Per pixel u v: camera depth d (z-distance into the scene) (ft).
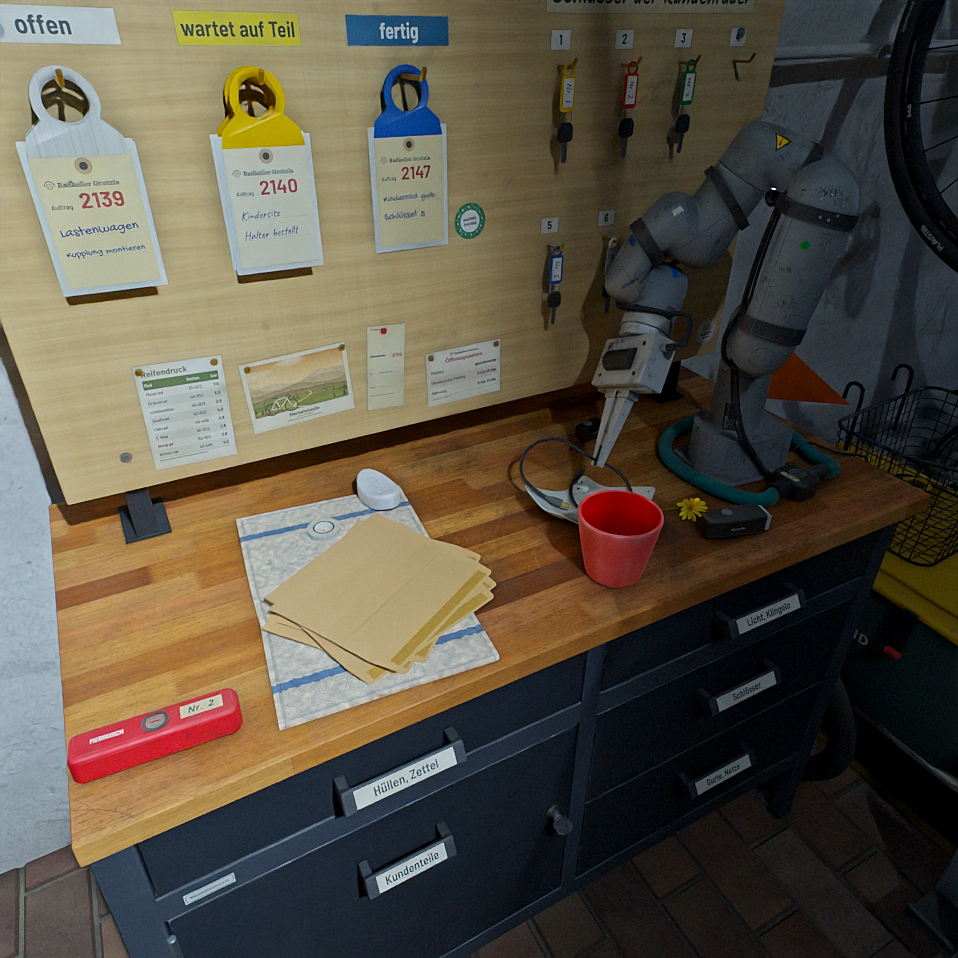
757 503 3.635
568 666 3.116
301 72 2.774
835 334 6.492
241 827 2.601
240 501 3.679
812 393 4.744
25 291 2.682
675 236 3.334
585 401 4.682
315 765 2.503
